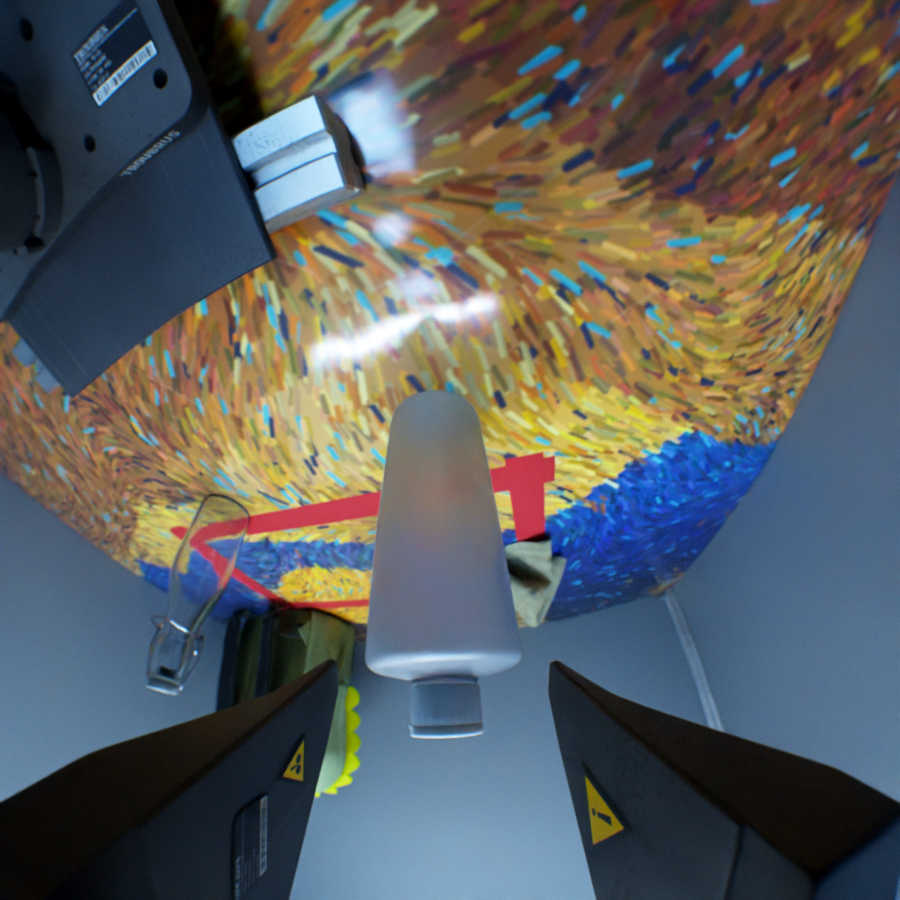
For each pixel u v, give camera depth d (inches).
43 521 10.40
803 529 8.66
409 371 7.43
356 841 12.95
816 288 5.14
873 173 2.66
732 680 12.87
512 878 10.13
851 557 6.20
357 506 11.01
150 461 8.81
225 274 3.83
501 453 9.54
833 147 2.64
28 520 9.48
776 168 3.36
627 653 19.77
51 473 8.73
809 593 8.12
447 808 14.44
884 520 4.97
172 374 6.64
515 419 8.65
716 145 3.39
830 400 6.74
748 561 12.48
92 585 12.76
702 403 8.38
